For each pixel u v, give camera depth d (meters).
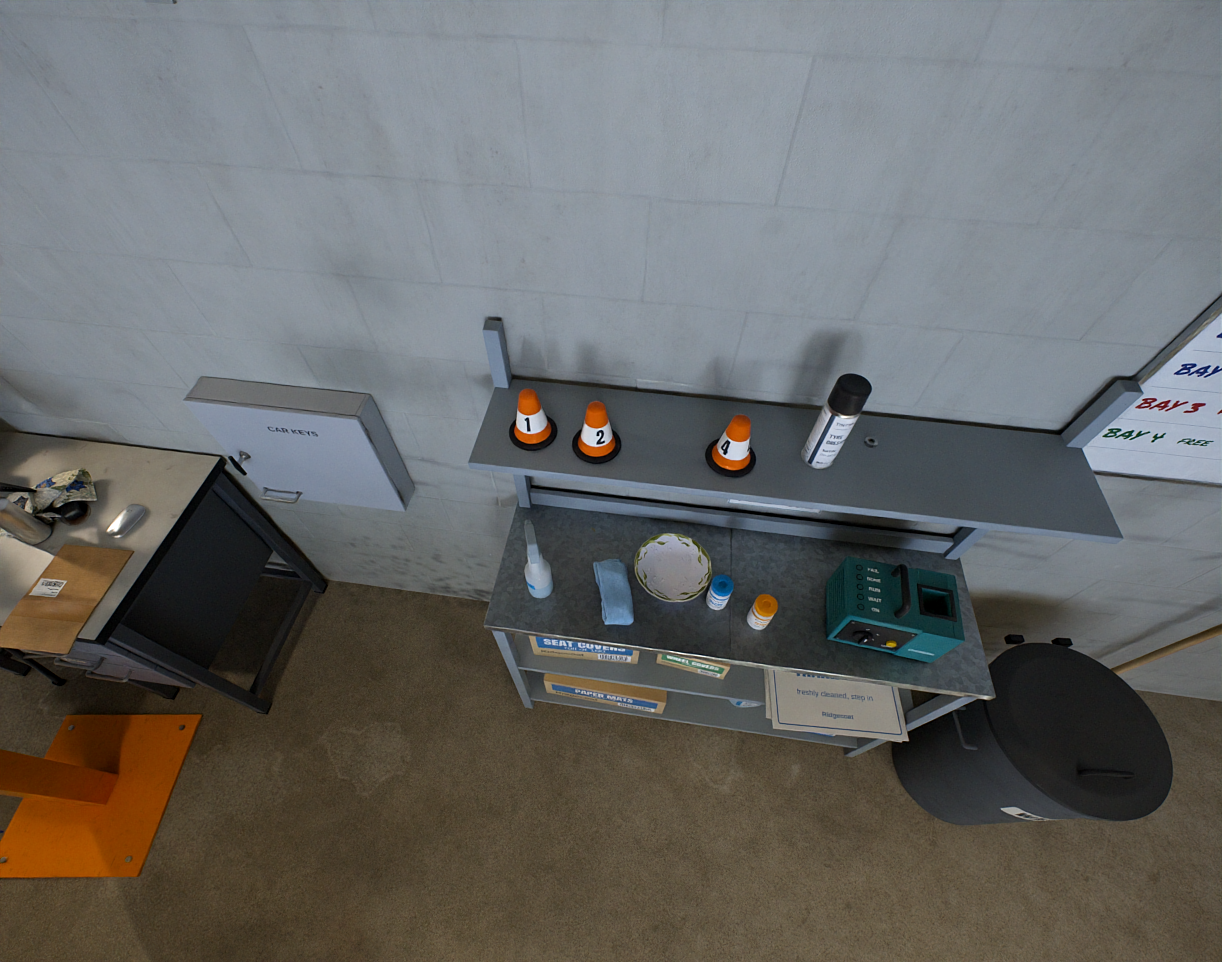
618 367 1.229
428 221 1.006
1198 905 1.842
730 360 1.168
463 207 0.975
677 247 0.979
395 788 2.037
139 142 0.962
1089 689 1.542
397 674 2.277
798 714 1.682
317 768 2.075
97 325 1.358
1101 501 1.086
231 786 2.040
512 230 0.997
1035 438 1.179
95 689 2.240
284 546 2.167
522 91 0.816
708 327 1.108
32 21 0.832
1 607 1.465
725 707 2.070
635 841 1.943
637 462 1.140
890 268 0.955
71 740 2.118
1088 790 1.402
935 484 1.109
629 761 2.091
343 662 2.305
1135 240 0.862
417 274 1.103
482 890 1.862
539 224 0.981
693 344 1.148
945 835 1.955
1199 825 1.974
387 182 0.957
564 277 1.061
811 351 1.119
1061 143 0.773
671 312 1.091
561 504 1.661
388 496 1.648
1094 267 0.905
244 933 1.796
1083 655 1.618
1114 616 1.798
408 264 1.087
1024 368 1.081
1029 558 1.600
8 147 1.006
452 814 1.990
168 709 2.196
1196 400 1.067
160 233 1.110
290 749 2.113
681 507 1.603
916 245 0.916
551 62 0.781
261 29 0.799
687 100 0.795
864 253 0.940
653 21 0.728
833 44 0.721
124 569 1.530
